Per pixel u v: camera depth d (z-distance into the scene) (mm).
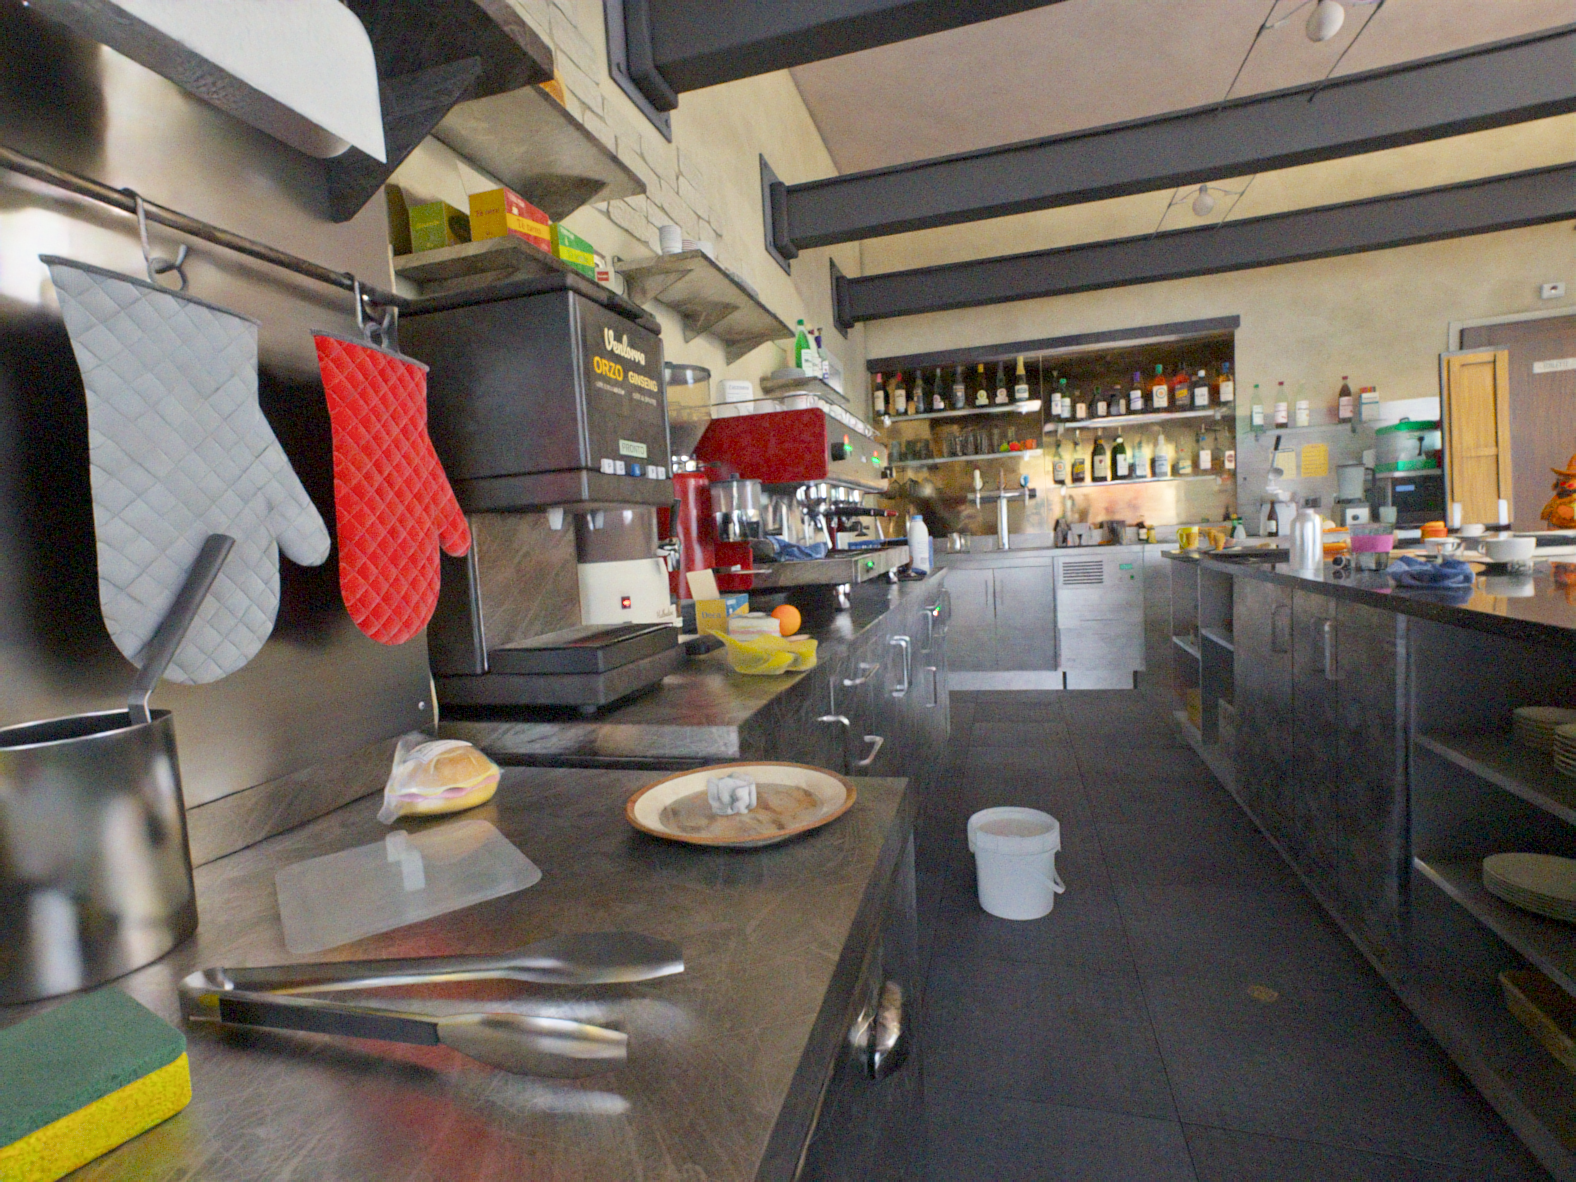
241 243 667
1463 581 1624
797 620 1580
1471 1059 1504
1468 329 4785
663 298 2318
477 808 755
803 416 1905
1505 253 4748
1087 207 5345
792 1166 347
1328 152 2970
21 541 541
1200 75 4240
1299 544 2258
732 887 550
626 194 1699
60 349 568
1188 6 3661
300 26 542
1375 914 1724
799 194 3469
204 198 674
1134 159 3093
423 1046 392
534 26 1737
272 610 648
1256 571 2387
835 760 1418
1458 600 1403
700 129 2723
